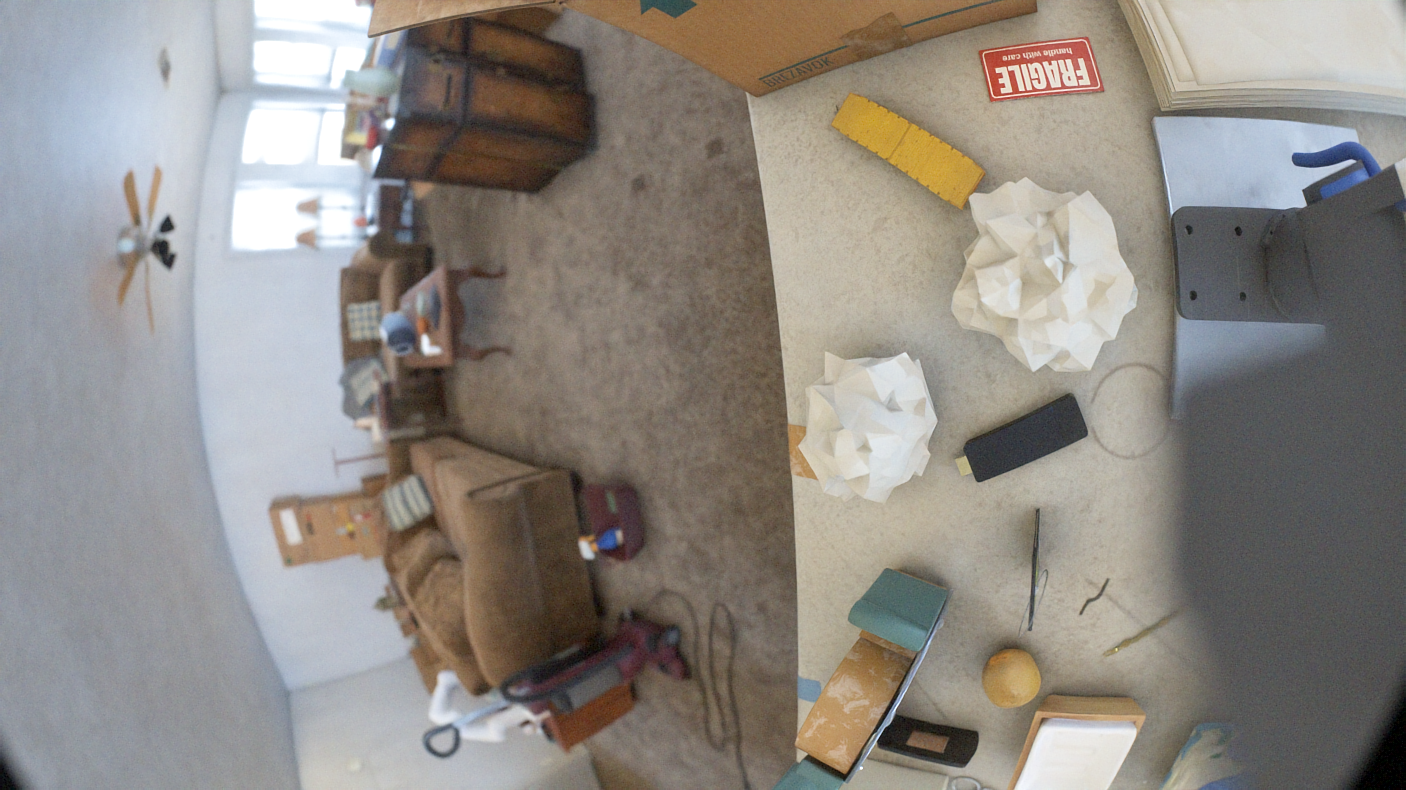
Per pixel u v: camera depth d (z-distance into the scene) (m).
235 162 2.692
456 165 1.626
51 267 0.467
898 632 0.217
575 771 2.515
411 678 3.280
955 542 0.291
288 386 3.193
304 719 2.223
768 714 1.355
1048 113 0.217
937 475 0.302
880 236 0.322
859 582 0.350
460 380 3.173
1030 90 0.221
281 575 2.837
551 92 1.561
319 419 3.404
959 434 0.290
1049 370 0.241
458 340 2.223
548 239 2.074
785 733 1.300
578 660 1.438
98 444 0.793
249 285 2.915
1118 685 0.176
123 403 1.103
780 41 0.286
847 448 0.268
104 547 0.650
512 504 1.624
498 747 2.546
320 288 3.479
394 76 1.151
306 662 2.768
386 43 1.196
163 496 1.426
